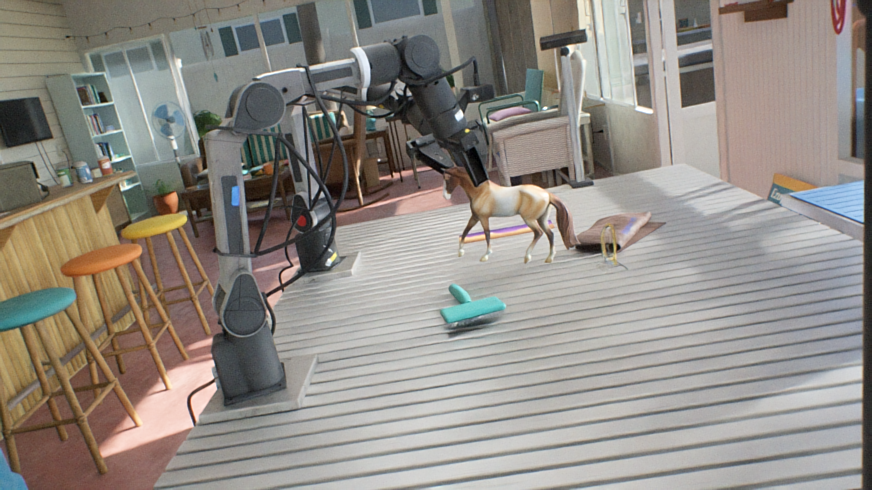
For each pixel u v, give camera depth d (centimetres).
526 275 121.3
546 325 99.5
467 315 101.9
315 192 143.1
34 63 679.4
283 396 89.8
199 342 350.0
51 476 243.4
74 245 358.9
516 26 805.4
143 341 369.2
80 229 366.3
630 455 66.2
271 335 93.6
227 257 87.4
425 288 125.2
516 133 451.1
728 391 72.9
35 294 243.6
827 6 213.5
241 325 87.9
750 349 81.0
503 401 80.3
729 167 311.3
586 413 74.2
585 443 69.8
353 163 595.0
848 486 56.0
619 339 89.8
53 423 233.9
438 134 99.5
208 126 84.8
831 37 214.3
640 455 66.1
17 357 300.0
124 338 380.8
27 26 679.1
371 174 707.0
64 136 709.5
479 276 126.6
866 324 46.4
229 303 86.7
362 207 608.4
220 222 86.4
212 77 944.5
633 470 63.3
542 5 667.7
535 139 455.3
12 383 293.7
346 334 110.7
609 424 71.3
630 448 66.6
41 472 247.8
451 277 128.4
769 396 71.4
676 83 390.7
